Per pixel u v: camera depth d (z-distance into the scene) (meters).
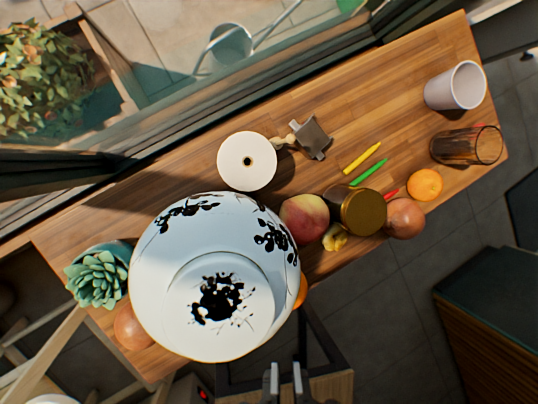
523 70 1.409
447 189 0.498
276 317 0.265
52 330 1.065
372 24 0.644
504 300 1.165
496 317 1.116
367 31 0.662
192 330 0.212
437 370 1.603
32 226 0.589
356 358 1.436
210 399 1.198
